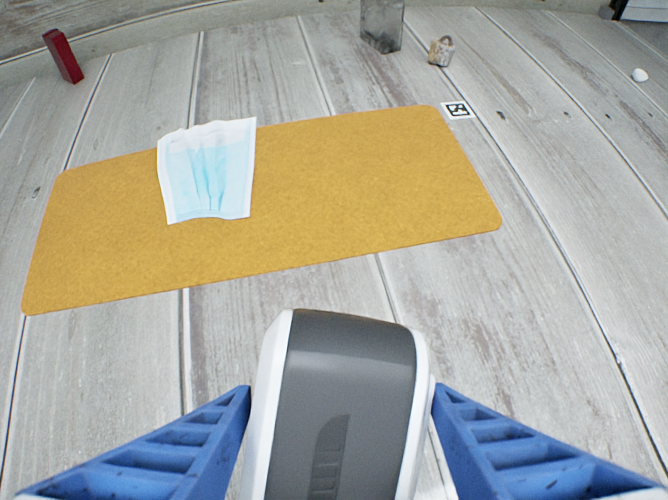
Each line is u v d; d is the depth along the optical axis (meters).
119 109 0.562
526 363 0.323
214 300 0.368
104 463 0.076
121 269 0.388
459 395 0.116
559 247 0.391
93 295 0.371
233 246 0.400
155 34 0.683
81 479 0.072
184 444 0.097
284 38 0.663
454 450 0.096
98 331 0.351
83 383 0.321
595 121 0.520
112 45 0.674
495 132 0.498
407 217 0.415
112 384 0.321
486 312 0.353
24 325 0.354
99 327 0.353
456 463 0.094
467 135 0.494
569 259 0.382
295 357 0.106
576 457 0.076
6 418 0.297
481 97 0.545
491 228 0.404
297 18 0.714
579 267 0.376
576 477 0.071
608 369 0.313
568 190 0.438
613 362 0.316
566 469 0.071
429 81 0.569
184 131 0.509
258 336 0.347
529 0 0.751
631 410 0.289
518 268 0.378
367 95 0.548
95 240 0.411
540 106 0.536
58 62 0.599
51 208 0.443
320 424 0.104
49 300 0.368
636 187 0.442
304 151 0.478
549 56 0.633
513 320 0.347
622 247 0.389
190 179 0.444
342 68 0.593
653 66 0.646
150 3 0.628
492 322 0.347
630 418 0.285
